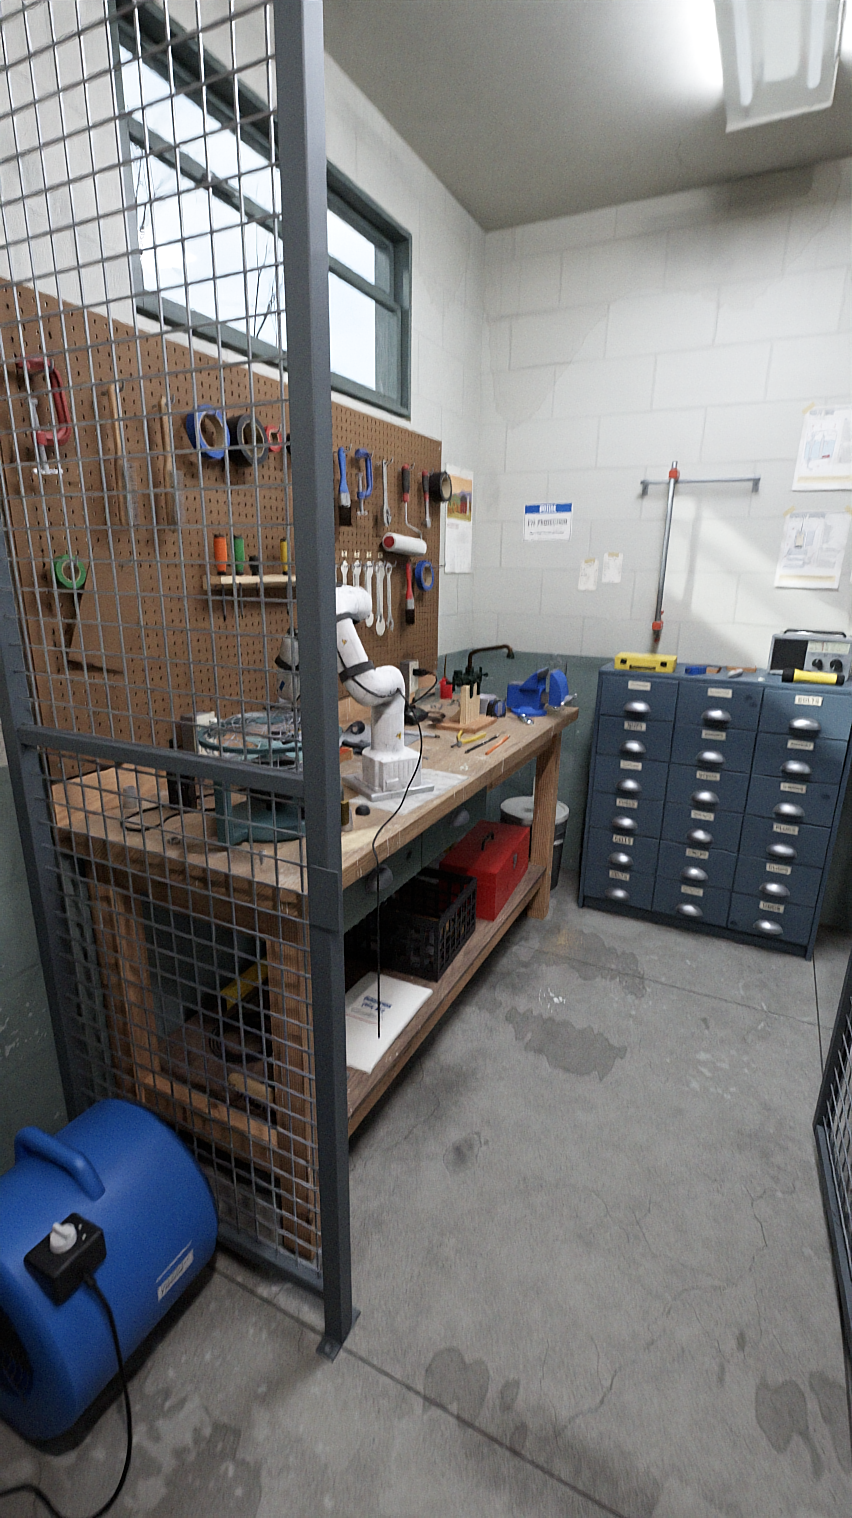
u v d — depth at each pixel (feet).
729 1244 4.925
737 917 8.706
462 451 9.493
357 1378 4.083
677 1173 5.496
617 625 9.681
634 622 9.566
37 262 4.050
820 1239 4.972
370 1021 5.873
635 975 8.149
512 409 9.596
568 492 9.533
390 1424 3.867
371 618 7.822
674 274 8.337
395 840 4.644
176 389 4.972
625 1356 4.217
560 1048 6.899
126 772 5.074
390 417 7.726
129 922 4.947
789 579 8.574
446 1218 5.089
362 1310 4.455
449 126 6.950
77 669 4.578
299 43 2.400
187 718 5.349
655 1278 4.682
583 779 10.484
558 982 7.990
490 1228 5.018
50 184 4.053
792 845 8.193
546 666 10.303
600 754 8.992
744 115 6.200
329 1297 4.174
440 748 6.748
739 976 8.160
